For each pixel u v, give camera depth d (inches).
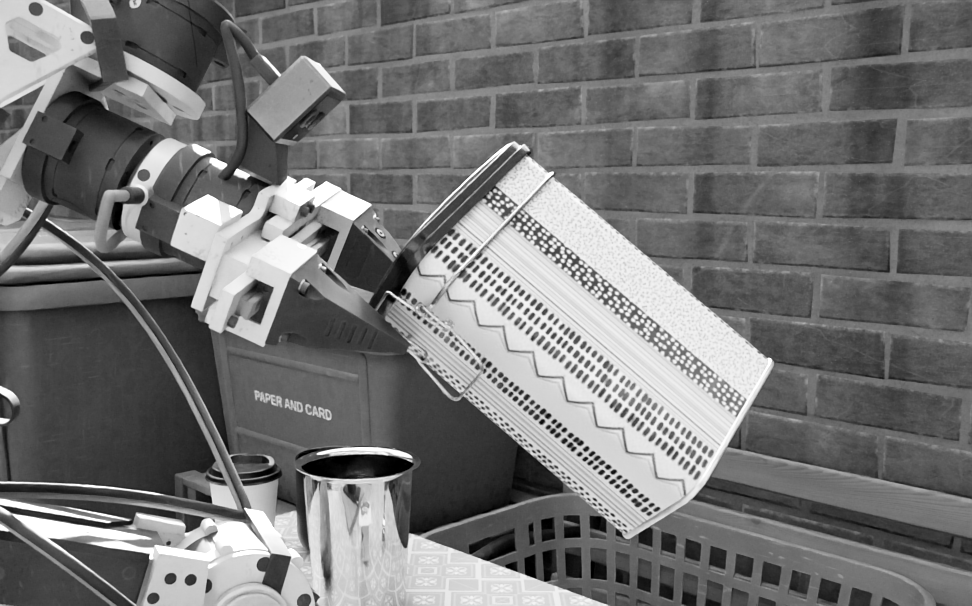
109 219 19.67
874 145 57.75
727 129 64.24
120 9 21.52
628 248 22.06
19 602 21.13
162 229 20.77
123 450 82.85
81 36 20.30
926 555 57.76
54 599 21.43
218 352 78.16
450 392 68.06
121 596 20.25
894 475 58.58
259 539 24.47
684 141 66.51
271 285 19.10
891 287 57.76
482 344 20.48
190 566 22.53
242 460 46.07
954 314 55.46
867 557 54.50
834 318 60.38
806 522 62.79
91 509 81.65
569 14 72.21
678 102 66.60
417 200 85.36
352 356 66.12
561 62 73.11
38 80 20.08
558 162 74.13
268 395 74.12
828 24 58.94
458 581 42.27
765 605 58.31
